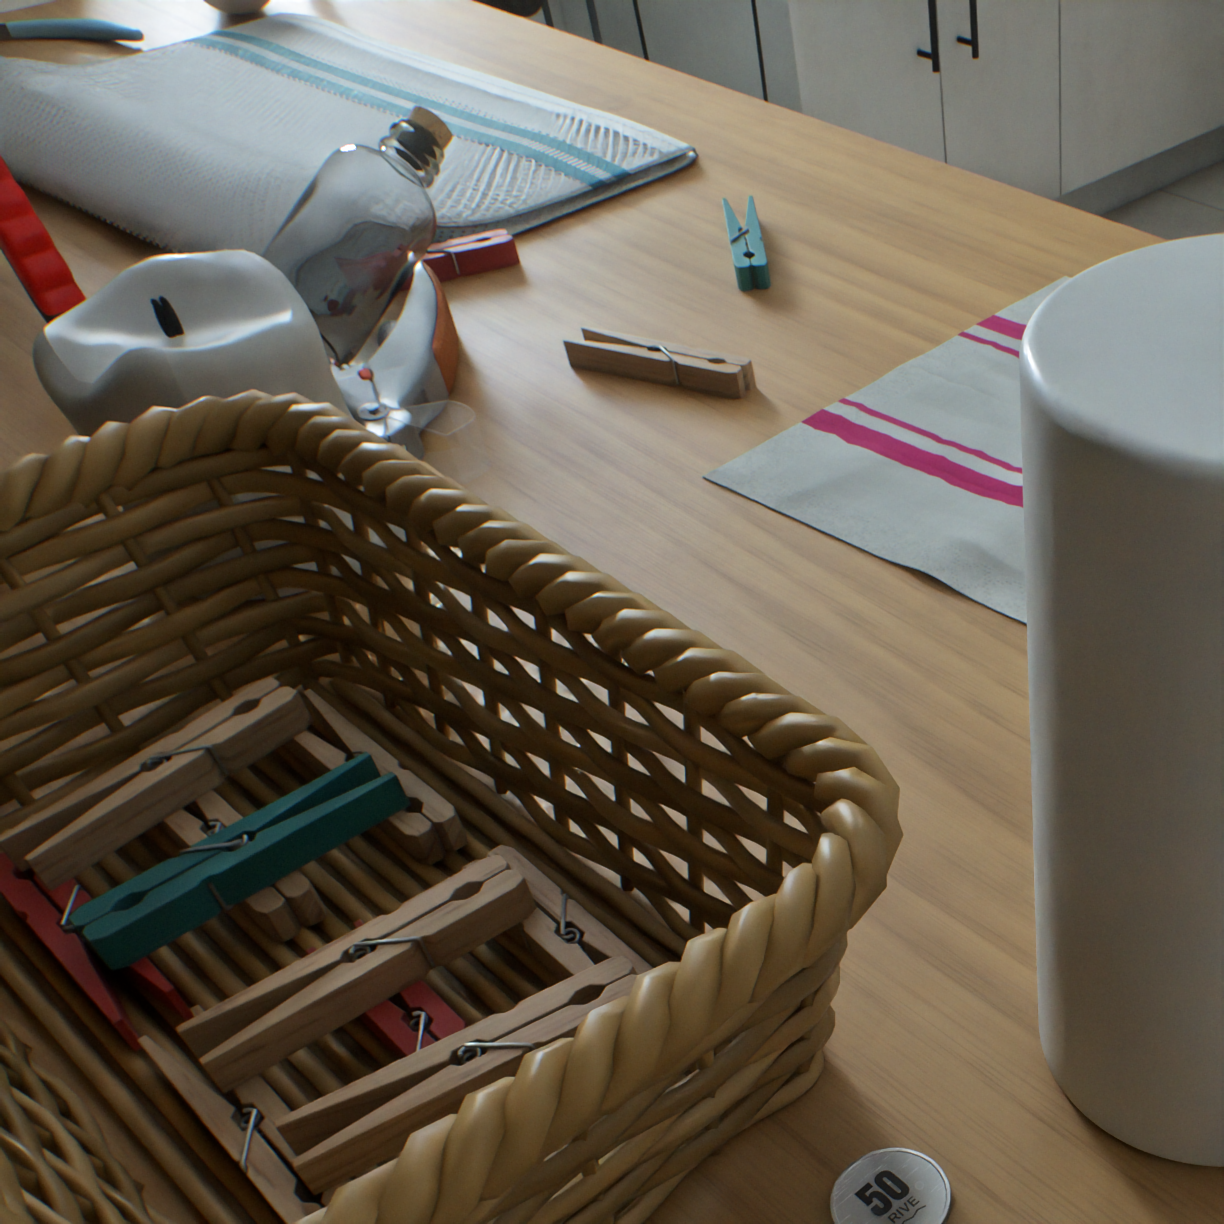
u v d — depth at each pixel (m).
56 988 0.314
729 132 0.678
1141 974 0.248
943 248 0.588
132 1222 0.257
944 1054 0.306
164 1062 0.287
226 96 0.686
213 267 0.400
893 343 0.531
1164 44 2.699
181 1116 0.291
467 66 0.743
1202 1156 0.283
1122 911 0.239
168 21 0.795
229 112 0.679
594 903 0.333
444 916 0.300
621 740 0.311
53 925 0.312
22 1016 0.314
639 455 0.476
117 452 0.338
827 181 0.637
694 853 0.305
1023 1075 0.303
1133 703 0.206
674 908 0.329
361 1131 0.263
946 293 0.559
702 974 0.223
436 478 0.323
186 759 0.334
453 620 0.338
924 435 0.483
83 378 0.374
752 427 0.489
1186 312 0.202
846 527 0.445
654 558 0.435
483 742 0.376
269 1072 0.297
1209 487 0.175
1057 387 0.187
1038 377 0.190
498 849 0.328
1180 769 0.210
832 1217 0.276
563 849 0.343
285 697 0.350
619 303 0.554
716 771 0.288
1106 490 0.184
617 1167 0.252
